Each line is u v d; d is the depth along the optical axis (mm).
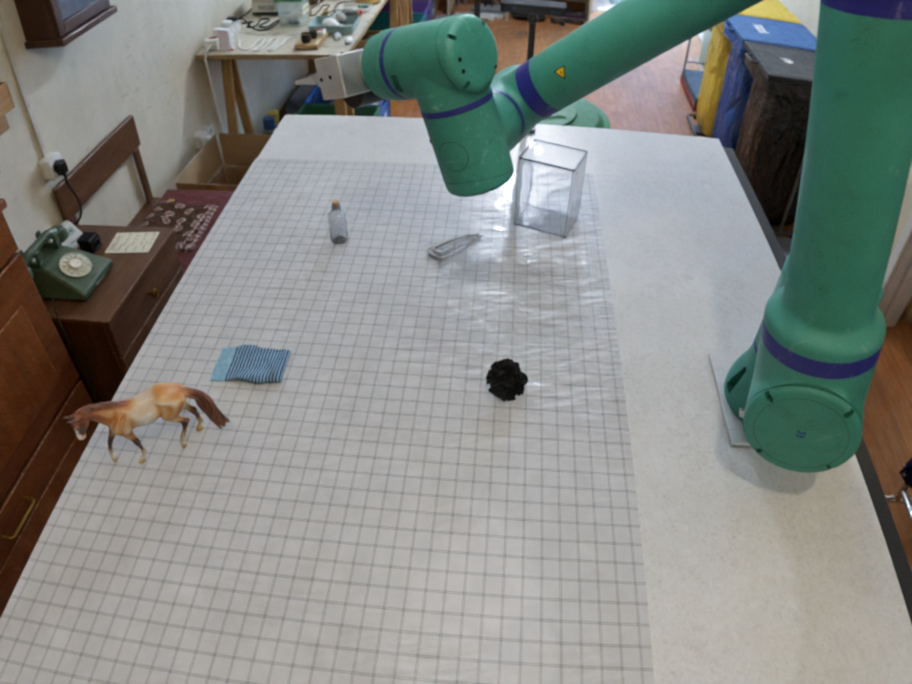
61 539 951
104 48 2090
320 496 1021
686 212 1611
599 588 914
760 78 2665
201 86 2840
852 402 794
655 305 1353
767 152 2835
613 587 914
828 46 592
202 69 2826
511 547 961
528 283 1398
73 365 1675
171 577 916
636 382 1198
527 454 1082
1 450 1406
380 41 866
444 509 1007
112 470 1046
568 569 935
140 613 874
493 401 1163
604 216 1588
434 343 1266
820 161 661
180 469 1052
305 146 1835
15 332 1431
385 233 1524
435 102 846
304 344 1261
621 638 860
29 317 1480
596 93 4248
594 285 1396
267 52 2700
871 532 966
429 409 1149
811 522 984
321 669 829
